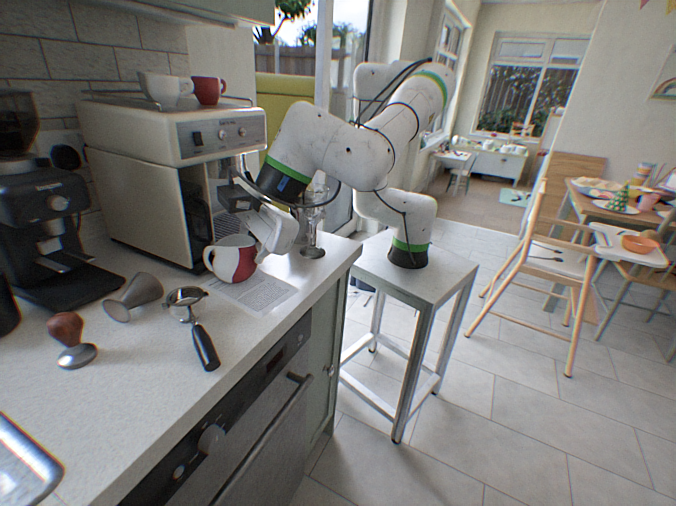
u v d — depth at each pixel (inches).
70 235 25.38
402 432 52.65
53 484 13.98
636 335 82.86
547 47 191.58
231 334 22.80
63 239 25.00
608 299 82.57
